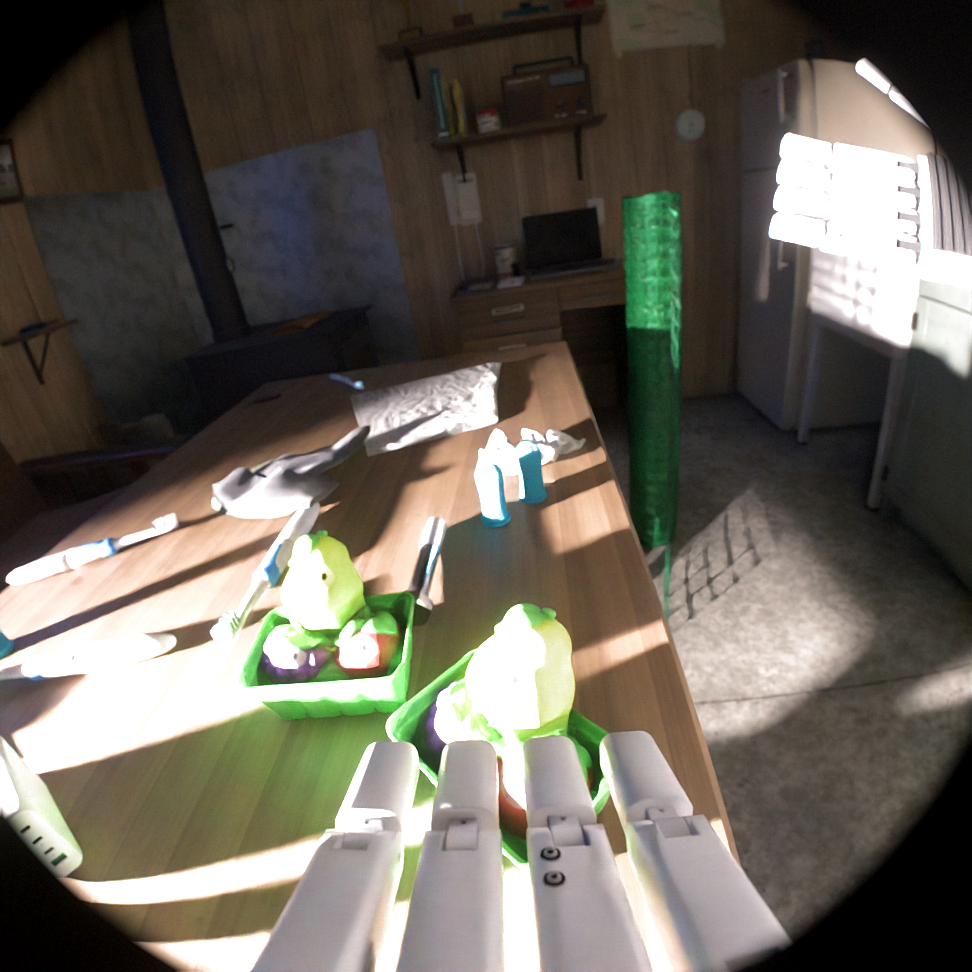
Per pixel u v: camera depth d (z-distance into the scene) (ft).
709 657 3.877
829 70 4.620
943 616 3.650
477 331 6.848
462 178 7.214
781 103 4.982
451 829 0.306
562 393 2.701
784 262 5.821
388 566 1.568
